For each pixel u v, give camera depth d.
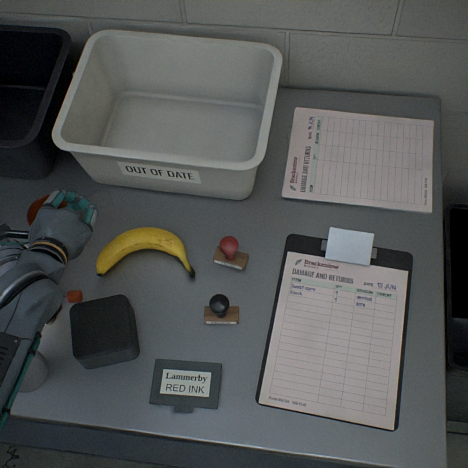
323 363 1.018
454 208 1.474
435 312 1.054
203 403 0.986
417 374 1.005
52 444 1.649
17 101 1.322
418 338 1.034
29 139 1.087
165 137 1.255
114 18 1.231
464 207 1.465
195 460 1.610
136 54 1.227
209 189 1.150
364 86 1.301
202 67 1.224
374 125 1.239
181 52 1.202
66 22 1.259
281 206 1.169
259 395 0.999
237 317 1.047
